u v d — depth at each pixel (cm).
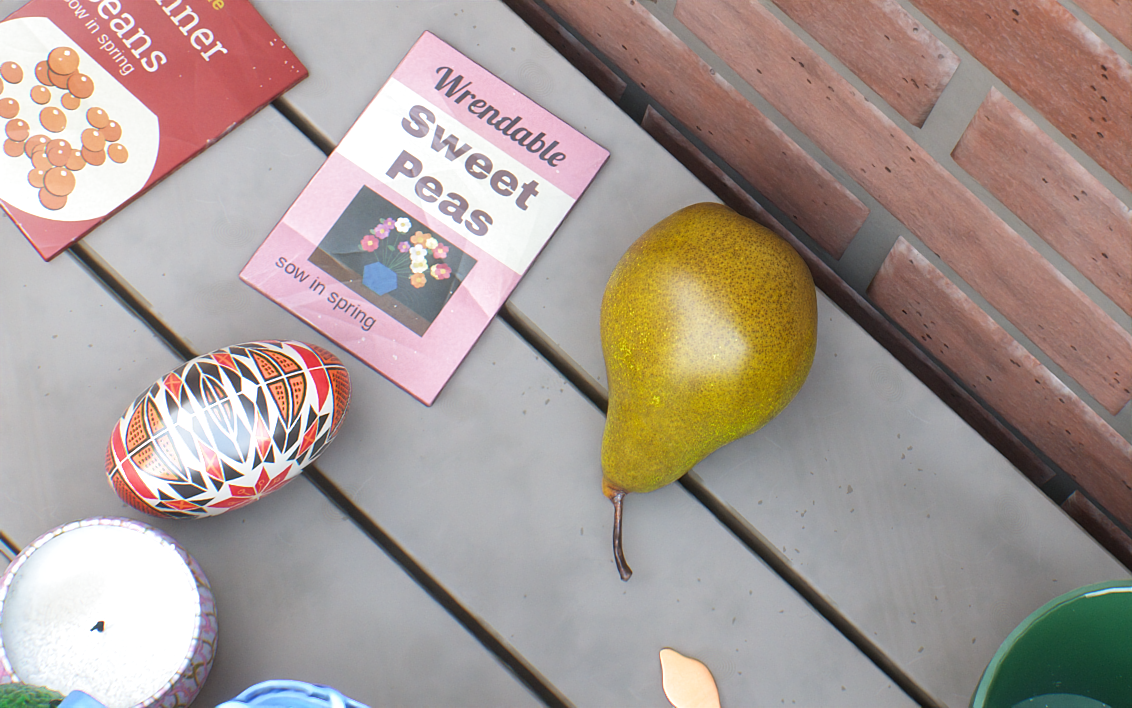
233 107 109.9
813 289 105.8
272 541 104.8
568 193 110.8
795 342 104.0
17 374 105.5
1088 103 89.5
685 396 102.9
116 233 107.9
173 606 99.9
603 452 105.9
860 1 95.4
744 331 102.5
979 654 107.3
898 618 107.3
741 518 107.7
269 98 110.3
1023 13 88.4
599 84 117.8
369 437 106.7
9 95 108.7
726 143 112.7
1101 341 101.4
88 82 109.4
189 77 110.1
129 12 110.6
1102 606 99.2
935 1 91.8
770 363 103.1
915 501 109.0
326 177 109.5
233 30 111.0
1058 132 92.9
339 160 109.8
